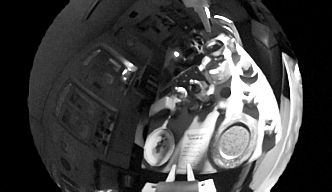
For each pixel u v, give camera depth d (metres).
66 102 1.286
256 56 0.948
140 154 1.839
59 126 0.832
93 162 1.207
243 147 0.262
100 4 0.572
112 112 2.255
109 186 1.110
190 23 2.093
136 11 2.108
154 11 2.149
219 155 0.322
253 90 0.311
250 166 0.465
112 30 2.669
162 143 0.599
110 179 1.259
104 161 1.416
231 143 0.318
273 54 0.278
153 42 3.183
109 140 1.709
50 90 0.694
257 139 0.217
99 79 1.997
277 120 0.146
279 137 0.089
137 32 2.764
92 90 1.788
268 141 0.157
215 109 0.474
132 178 1.378
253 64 0.356
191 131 0.510
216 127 0.410
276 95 0.497
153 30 2.788
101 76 2.279
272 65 0.393
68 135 0.988
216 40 0.601
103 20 1.476
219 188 0.564
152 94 1.002
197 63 0.788
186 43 1.211
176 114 0.629
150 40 3.121
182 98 0.501
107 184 1.113
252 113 0.301
